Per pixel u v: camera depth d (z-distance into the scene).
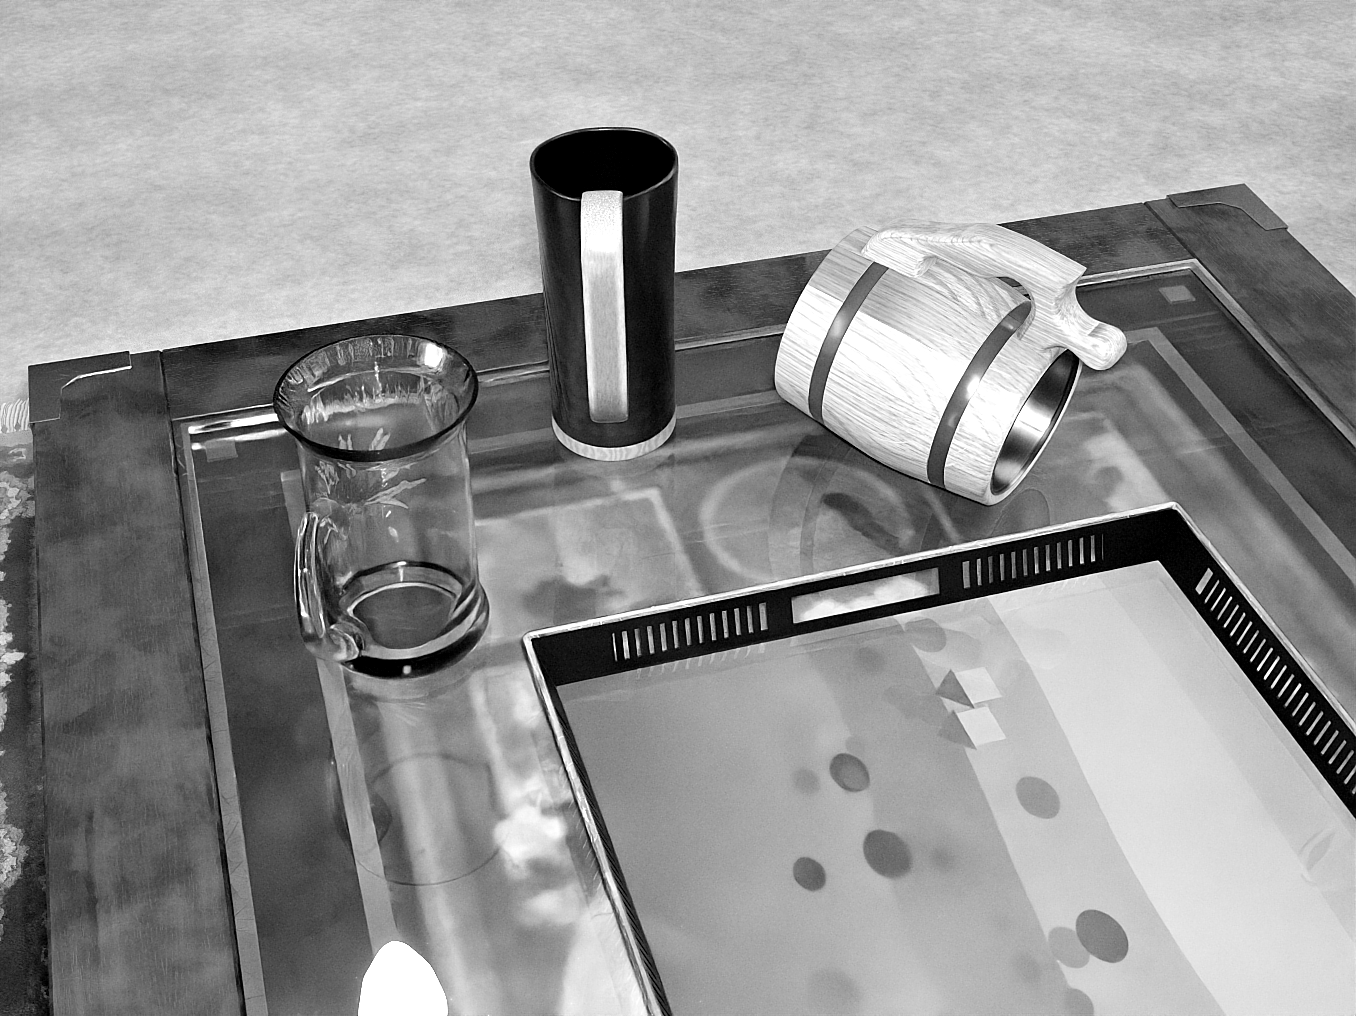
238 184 2.319
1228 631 0.993
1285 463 1.136
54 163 2.358
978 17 2.692
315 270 2.166
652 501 1.105
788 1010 0.817
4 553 1.768
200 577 1.038
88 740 0.945
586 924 0.867
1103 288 1.285
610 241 0.982
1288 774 0.924
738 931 0.849
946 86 2.526
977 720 0.952
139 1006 0.822
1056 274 0.992
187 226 2.241
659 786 0.917
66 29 2.655
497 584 1.048
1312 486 1.118
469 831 0.910
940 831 0.895
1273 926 0.852
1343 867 0.879
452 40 2.631
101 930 0.853
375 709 0.973
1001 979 0.830
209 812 0.908
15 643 1.673
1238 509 1.101
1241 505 1.104
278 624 1.023
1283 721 0.951
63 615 1.016
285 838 0.906
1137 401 1.184
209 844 0.892
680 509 1.100
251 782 0.934
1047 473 1.127
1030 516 1.095
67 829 0.899
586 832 0.909
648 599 1.039
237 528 1.086
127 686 0.974
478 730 0.962
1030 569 1.028
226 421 1.151
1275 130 2.432
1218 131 2.430
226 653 1.006
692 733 0.945
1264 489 1.115
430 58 2.587
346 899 0.878
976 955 0.840
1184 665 0.983
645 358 1.092
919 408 1.032
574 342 1.085
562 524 1.089
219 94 2.503
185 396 1.172
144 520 1.078
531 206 2.279
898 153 2.383
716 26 2.667
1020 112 2.469
